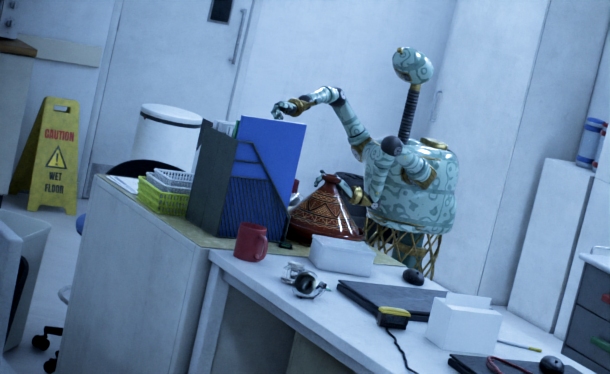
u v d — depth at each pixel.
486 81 8.954
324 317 4.072
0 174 8.090
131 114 9.066
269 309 4.267
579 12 8.719
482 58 9.007
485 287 8.862
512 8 8.828
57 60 8.679
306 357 4.628
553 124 8.825
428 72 5.398
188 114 8.469
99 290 5.047
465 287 8.909
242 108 9.446
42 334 6.305
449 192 5.549
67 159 8.521
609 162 8.312
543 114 8.766
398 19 9.896
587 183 8.441
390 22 9.869
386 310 4.106
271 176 4.742
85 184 9.019
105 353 4.962
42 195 8.432
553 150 8.875
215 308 4.514
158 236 4.733
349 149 9.950
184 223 4.753
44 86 8.703
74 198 8.544
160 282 4.691
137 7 8.910
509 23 8.836
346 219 4.943
